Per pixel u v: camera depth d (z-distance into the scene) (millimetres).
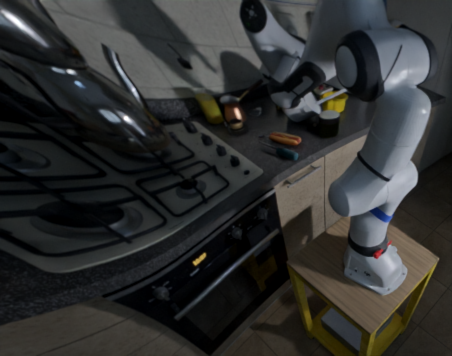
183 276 763
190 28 899
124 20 829
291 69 620
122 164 781
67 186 706
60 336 663
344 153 1198
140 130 738
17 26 627
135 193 718
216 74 985
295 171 961
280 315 1578
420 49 441
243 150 935
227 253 901
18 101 796
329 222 1492
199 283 845
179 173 758
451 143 2391
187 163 841
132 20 835
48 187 694
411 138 534
